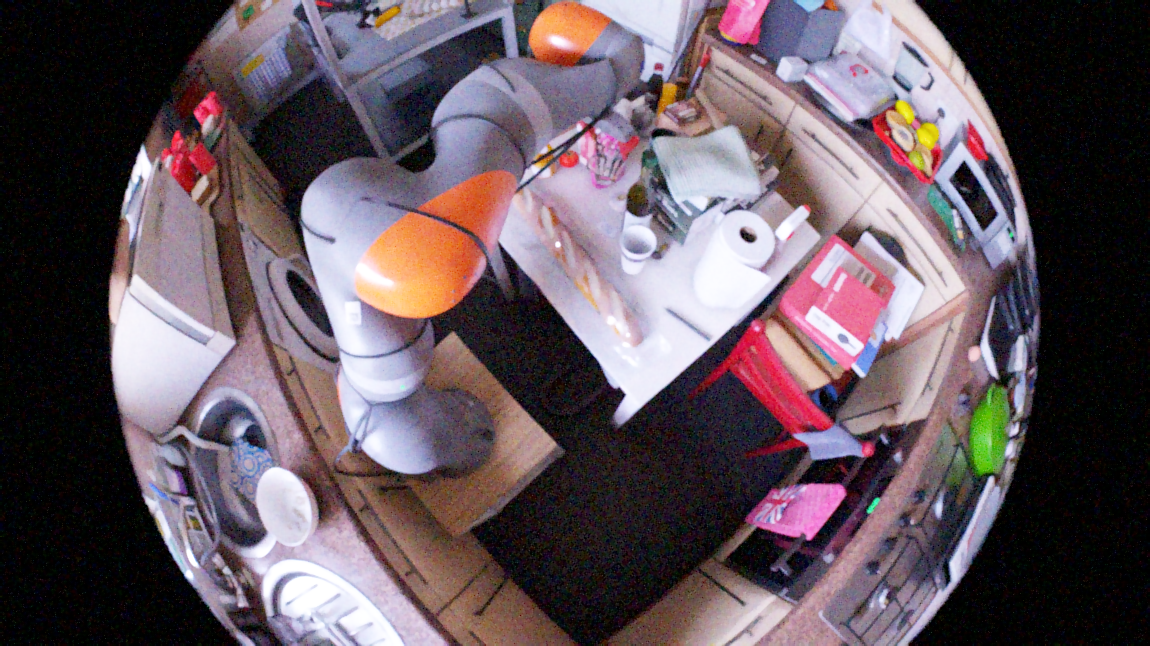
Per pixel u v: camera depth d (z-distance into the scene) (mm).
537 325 1750
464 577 948
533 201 1023
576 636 1286
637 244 978
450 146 369
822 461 1184
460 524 940
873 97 935
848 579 573
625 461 1549
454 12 1487
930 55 605
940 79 767
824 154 1159
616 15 1389
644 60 497
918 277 1073
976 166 694
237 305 812
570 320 968
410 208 330
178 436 675
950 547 467
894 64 973
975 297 798
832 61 1171
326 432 814
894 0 532
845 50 1089
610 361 932
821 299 875
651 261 1020
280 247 1390
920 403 839
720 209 972
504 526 1461
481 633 742
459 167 357
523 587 1369
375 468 1010
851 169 1081
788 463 1518
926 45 578
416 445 621
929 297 1062
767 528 1057
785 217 1072
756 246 764
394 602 590
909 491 627
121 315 337
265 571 579
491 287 1815
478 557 1159
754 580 876
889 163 964
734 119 1407
